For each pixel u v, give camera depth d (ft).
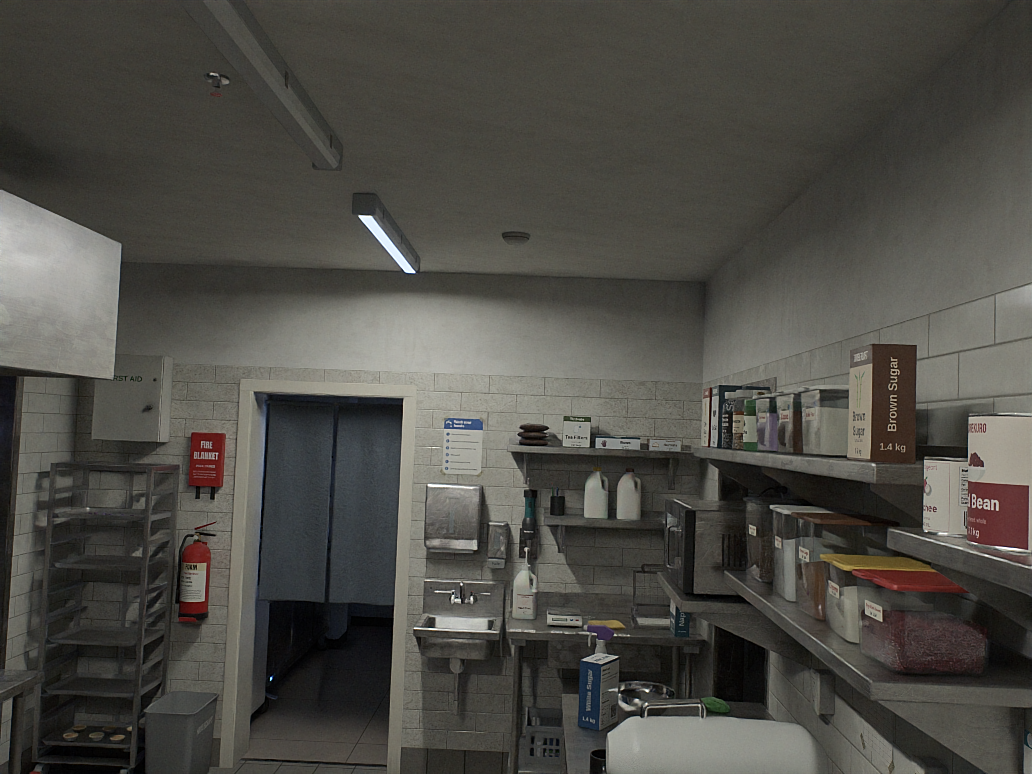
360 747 17.294
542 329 16.302
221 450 16.195
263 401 17.020
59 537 15.308
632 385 16.213
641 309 16.279
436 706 16.006
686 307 16.262
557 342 16.284
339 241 13.955
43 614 14.971
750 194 10.392
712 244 13.136
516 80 7.289
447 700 16.007
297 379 16.360
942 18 5.958
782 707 10.278
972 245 6.100
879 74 6.895
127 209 12.354
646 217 11.672
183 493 16.303
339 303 16.413
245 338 16.420
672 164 9.367
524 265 15.364
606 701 9.660
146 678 15.962
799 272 10.249
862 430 5.436
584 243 13.408
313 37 6.626
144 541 14.993
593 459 16.162
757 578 8.522
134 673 14.912
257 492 16.863
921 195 6.967
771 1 5.817
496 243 13.652
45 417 15.389
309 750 17.031
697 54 6.663
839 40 6.341
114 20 6.471
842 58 6.635
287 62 7.104
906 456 5.279
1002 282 5.680
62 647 16.213
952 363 6.332
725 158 9.099
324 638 24.471
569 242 13.379
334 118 8.361
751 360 12.450
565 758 9.284
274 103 7.285
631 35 6.390
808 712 9.311
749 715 10.284
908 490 5.357
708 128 8.240
